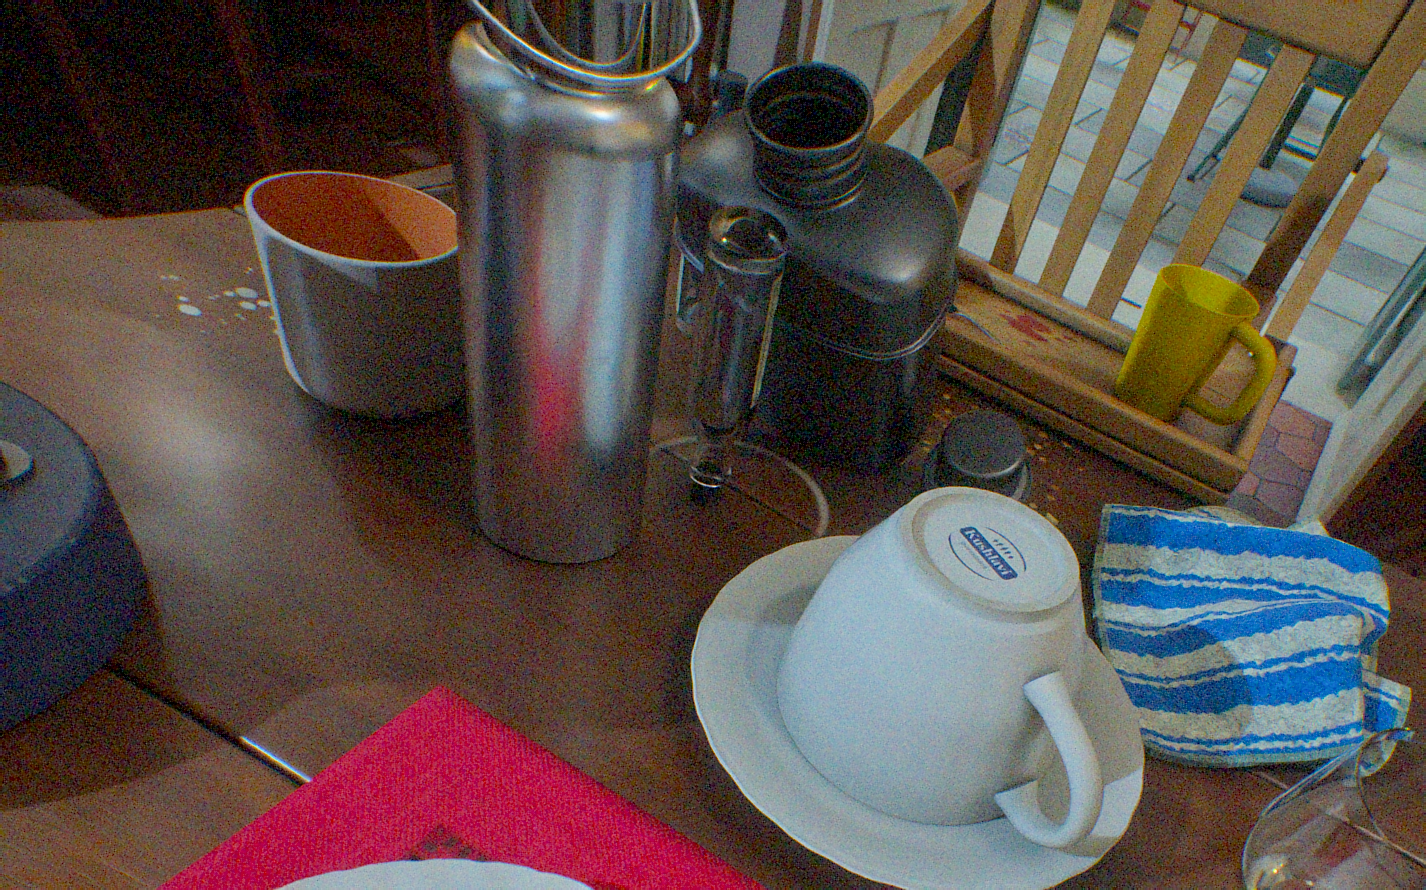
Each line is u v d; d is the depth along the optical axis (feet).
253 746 1.047
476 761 1.085
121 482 1.256
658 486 1.527
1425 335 7.029
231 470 1.317
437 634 1.210
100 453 1.281
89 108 5.135
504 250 1.032
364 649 1.167
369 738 1.073
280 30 6.911
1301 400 8.478
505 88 0.934
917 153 8.535
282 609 1.178
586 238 1.022
